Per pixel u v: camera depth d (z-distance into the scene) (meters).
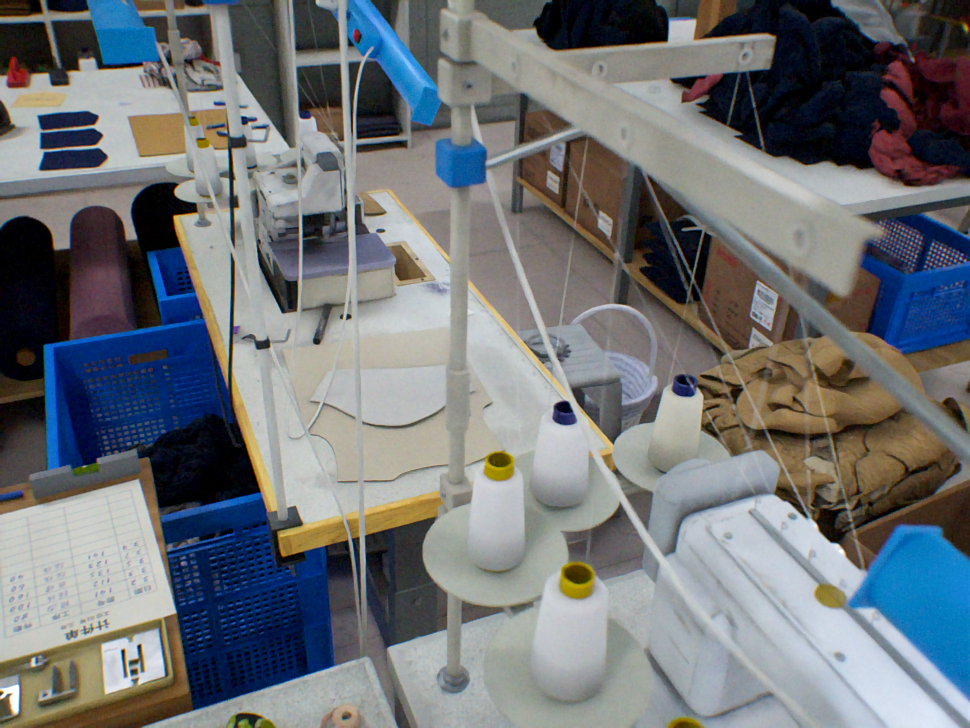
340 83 4.861
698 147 0.438
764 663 0.743
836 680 0.678
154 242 2.939
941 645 0.497
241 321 1.781
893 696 0.660
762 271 0.531
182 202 3.167
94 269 2.827
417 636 1.667
